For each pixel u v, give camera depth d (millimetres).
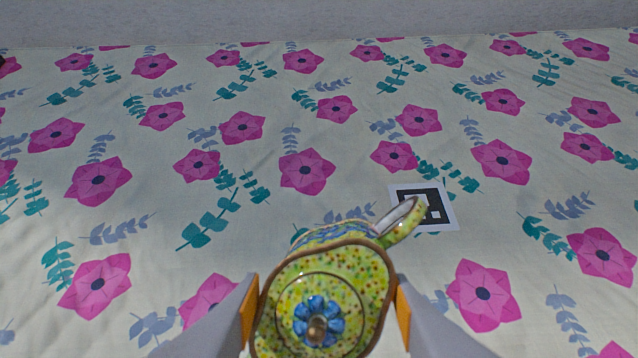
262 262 422
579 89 648
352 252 133
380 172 516
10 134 573
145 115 604
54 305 390
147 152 545
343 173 515
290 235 446
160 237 445
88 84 664
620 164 525
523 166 523
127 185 502
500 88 652
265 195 489
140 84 664
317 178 509
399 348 359
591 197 485
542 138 563
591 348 359
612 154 539
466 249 433
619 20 921
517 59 717
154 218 464
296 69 697
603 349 359
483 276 410
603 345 361
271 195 489
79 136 570
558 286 402
